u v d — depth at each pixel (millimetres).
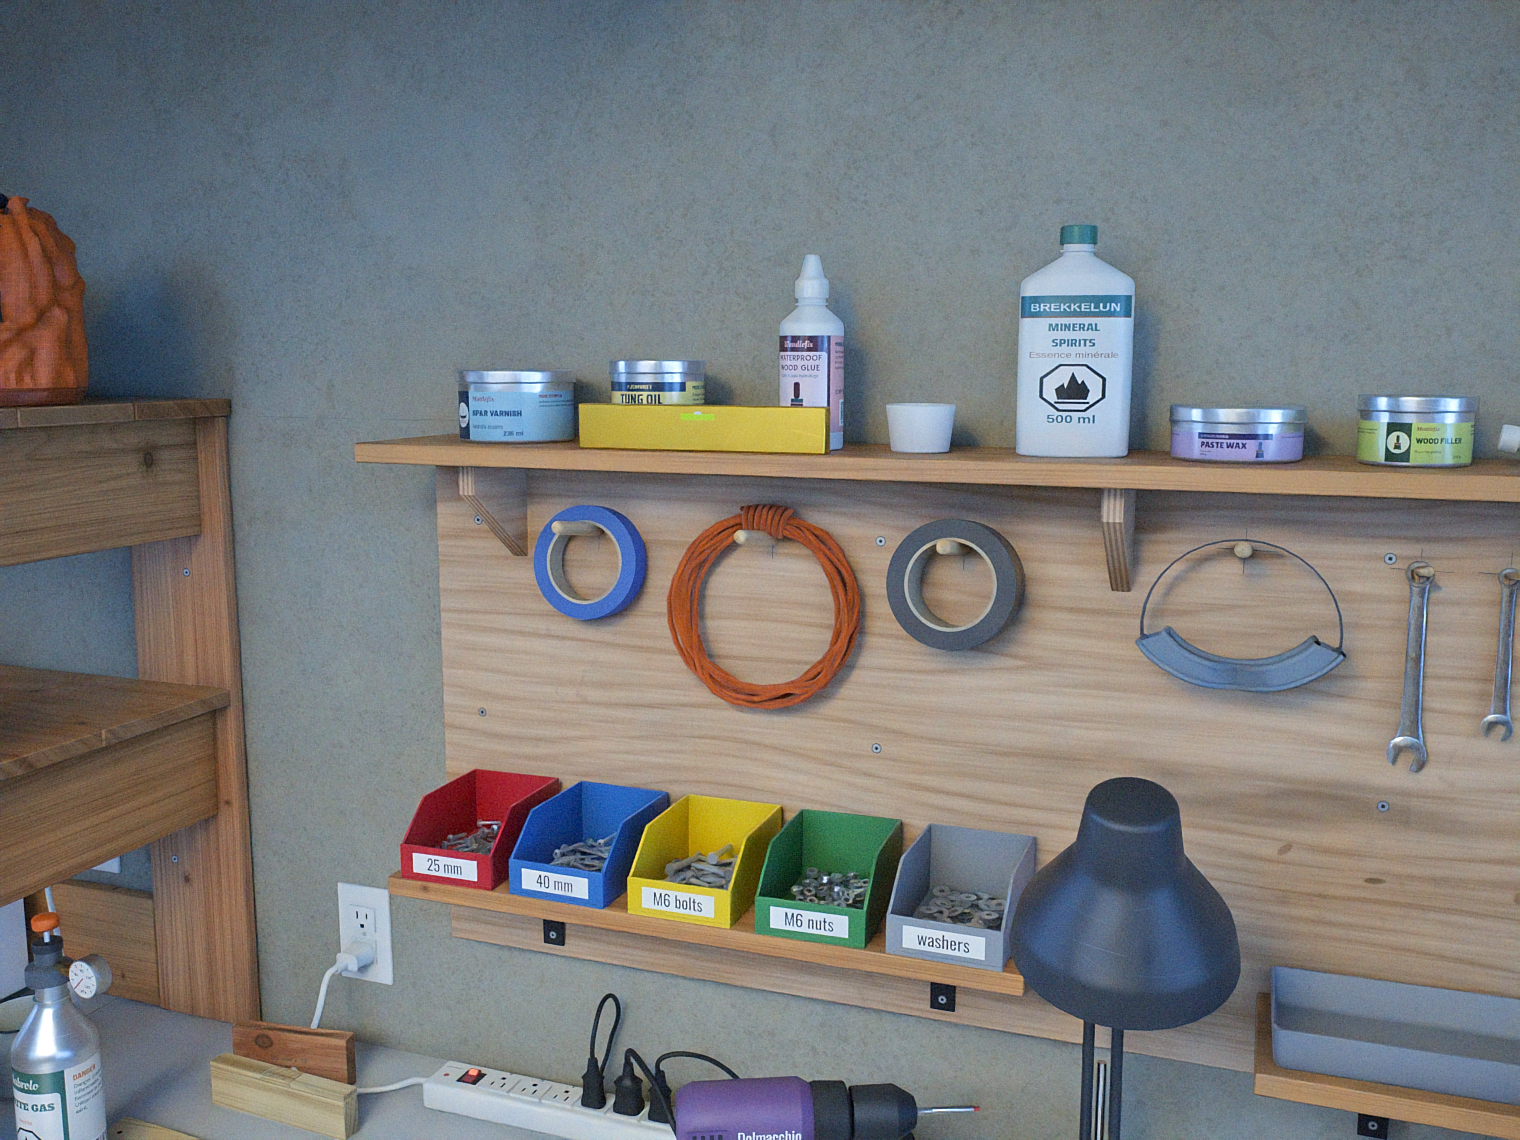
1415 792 1141
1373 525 1124
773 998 1422
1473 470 1008
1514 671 1102
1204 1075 1276
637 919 1246
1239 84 1148
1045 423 1128
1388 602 1128
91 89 1565
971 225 1241
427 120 1420
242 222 1518
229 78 1497
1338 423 1158
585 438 1225
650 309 1362
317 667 1567
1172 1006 848
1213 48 1151
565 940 1455
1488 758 1118
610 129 1351
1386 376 1140
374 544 1516
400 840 1560
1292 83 1134
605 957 1440
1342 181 1131
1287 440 1060
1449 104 1097
